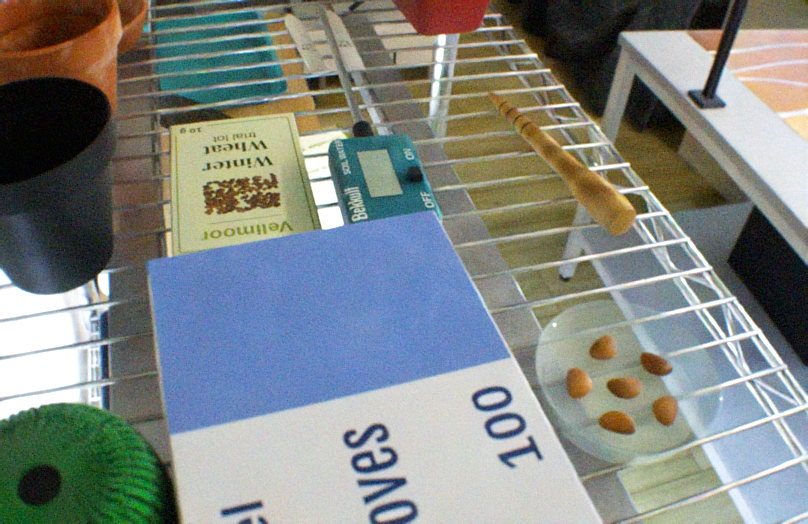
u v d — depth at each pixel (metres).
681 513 1.609
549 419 0.319
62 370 0.780
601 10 2.766
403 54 2.753
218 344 0.244
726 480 1.455
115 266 0.356
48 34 0.420
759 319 1.762
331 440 0.220
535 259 2.203
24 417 0.210
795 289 1.659
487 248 0.398
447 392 0.236
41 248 0.310
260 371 0.237
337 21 0.561
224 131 0.439
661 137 2.752
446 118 0.473
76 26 0.421
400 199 0.373
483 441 0.223
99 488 0.195
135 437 0.213
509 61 0.592
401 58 2.763
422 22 0.539
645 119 2.674
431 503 0.207
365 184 0.380
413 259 0.280
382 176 0.385
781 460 1.460
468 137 0.458
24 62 0.351
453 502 0.208
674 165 2.620
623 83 1.662
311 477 0.210
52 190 0.286
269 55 1.445
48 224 0.301
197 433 0.218
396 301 0.264
